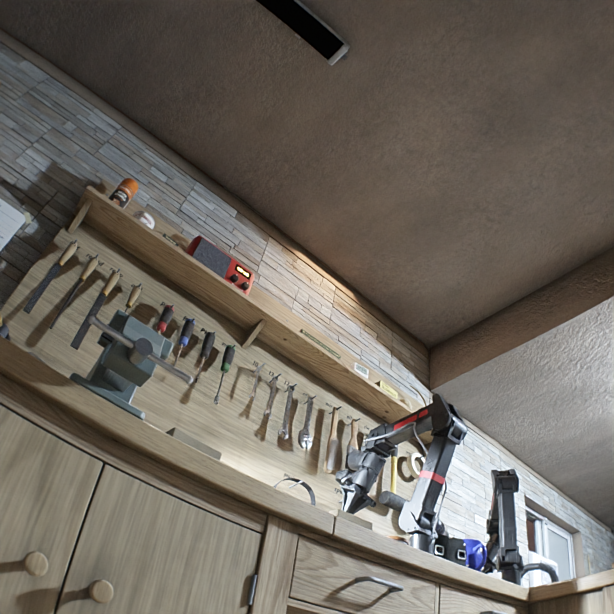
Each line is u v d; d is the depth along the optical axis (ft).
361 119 5.488
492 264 6.930
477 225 6.449
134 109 5.578
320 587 2.546
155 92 5.382
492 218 6.321
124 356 2.013
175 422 4.298
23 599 1.479
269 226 6.825
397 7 4.353
